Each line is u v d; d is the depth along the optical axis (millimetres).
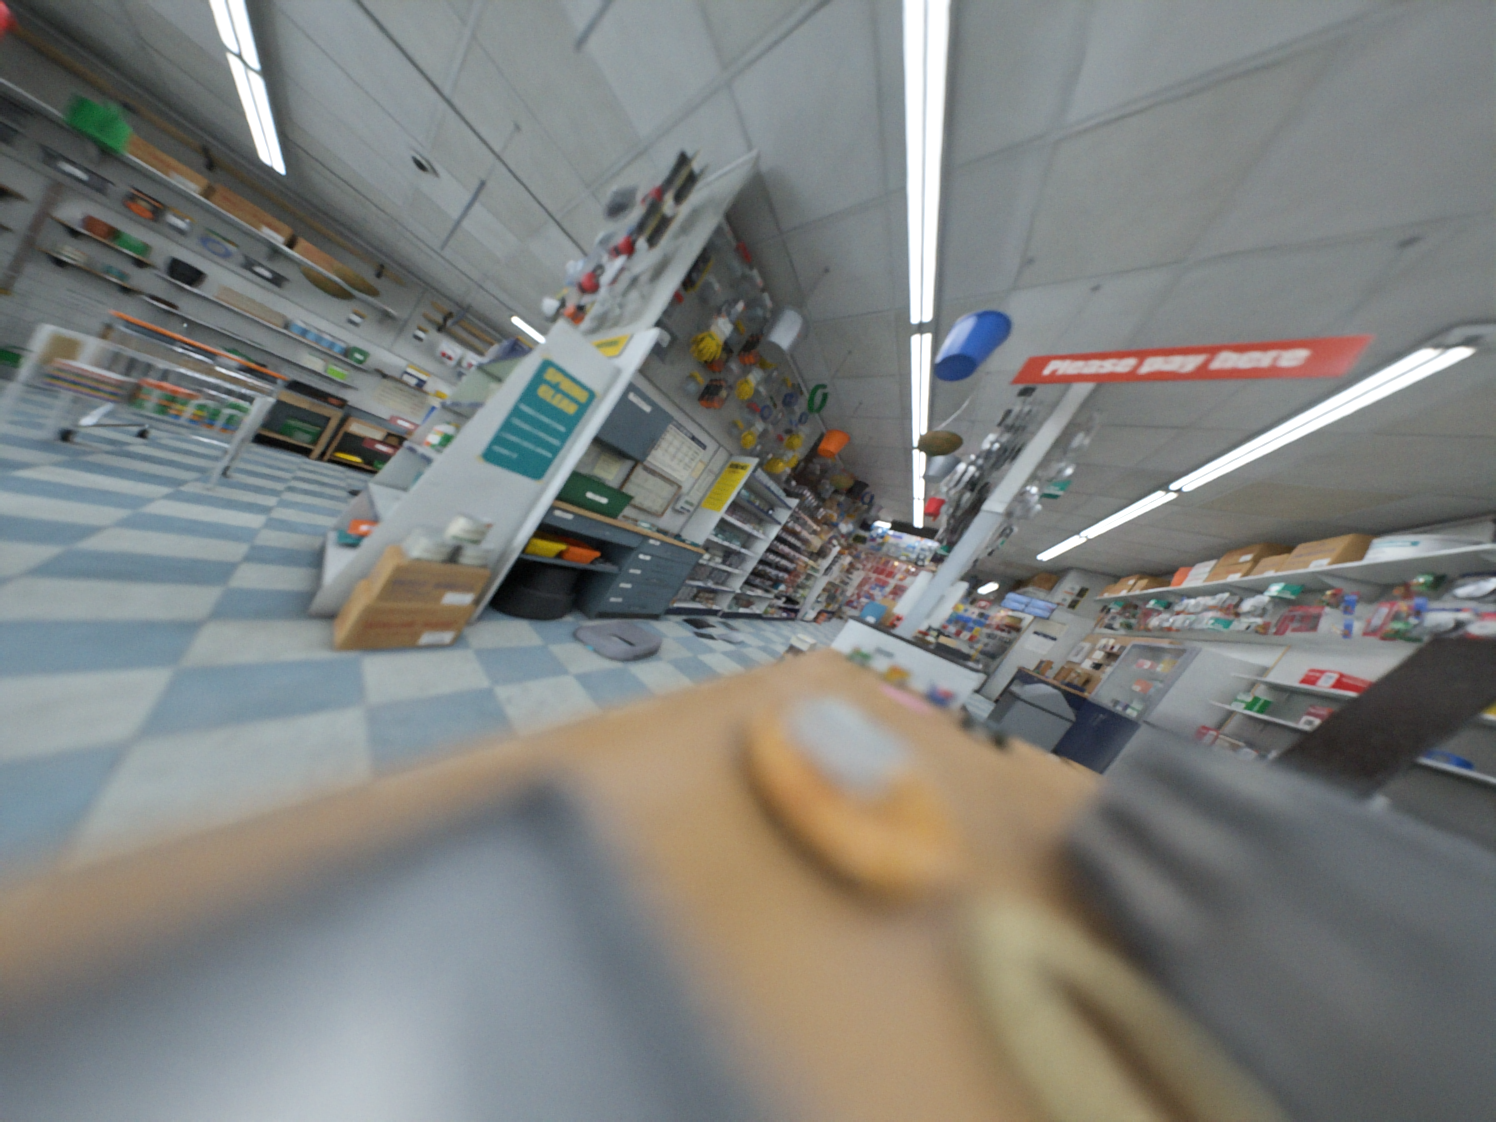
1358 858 160
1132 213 1160
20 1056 70
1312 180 959
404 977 98
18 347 2376
